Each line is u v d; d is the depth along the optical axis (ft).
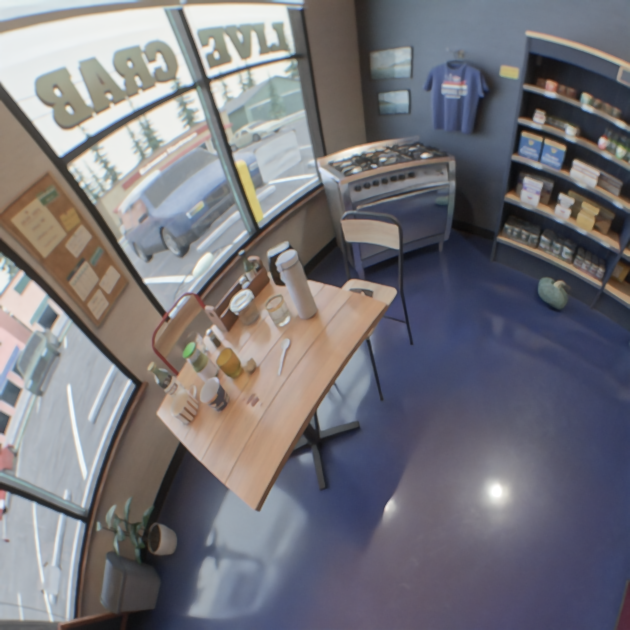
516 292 6.395
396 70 2.515
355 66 2.259
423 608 4.368
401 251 3.657
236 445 2.464
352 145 4.753
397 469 5.000
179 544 4.468
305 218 5.288
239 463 2.411
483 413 5.338
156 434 4.031
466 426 5.253
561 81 1.792
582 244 5.749
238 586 4.332
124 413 3.008
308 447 5.094
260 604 4.271
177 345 3.808
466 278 6.485
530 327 6.039
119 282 1.747
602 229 4.663
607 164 3.311
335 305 2.978
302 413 2.560
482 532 4.722
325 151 4.211
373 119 4.227
